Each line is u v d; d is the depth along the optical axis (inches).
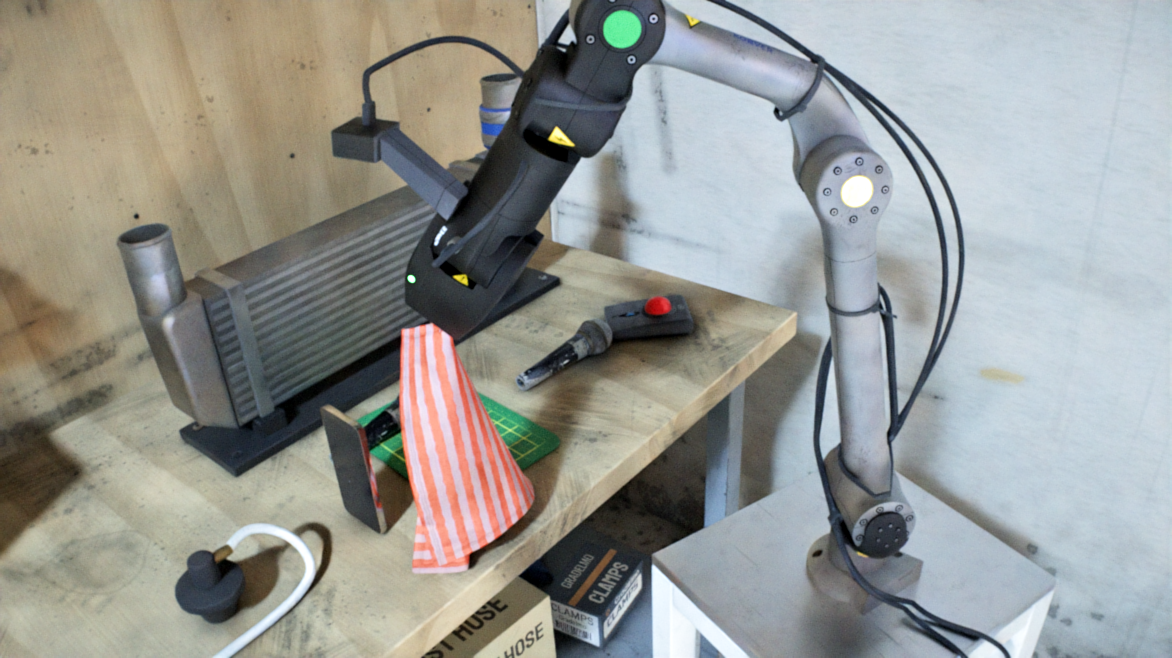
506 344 52.67
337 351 47.54
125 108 47.57
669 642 40.79
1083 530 60.55
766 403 74.62
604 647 63.62
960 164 55.72
